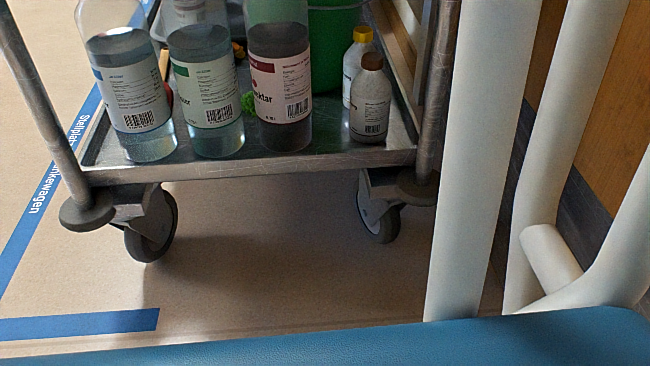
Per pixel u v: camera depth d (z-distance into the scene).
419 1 1.139
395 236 0.791
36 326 0.727
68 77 1.303
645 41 0.416
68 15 1.624
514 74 0.138
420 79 1.132
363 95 0.658
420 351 0.168
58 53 1.412
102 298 0.765
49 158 1.037
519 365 0.163
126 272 0.804
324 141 0.717
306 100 0.655
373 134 0.698
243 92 0.824
